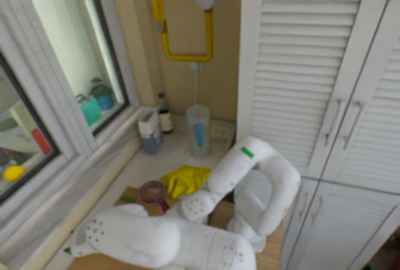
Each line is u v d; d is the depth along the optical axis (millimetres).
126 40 1121
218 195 740
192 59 1127
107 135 1112
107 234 393
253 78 731
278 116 799
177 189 961
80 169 964
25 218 784
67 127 889
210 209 672
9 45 684
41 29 740
